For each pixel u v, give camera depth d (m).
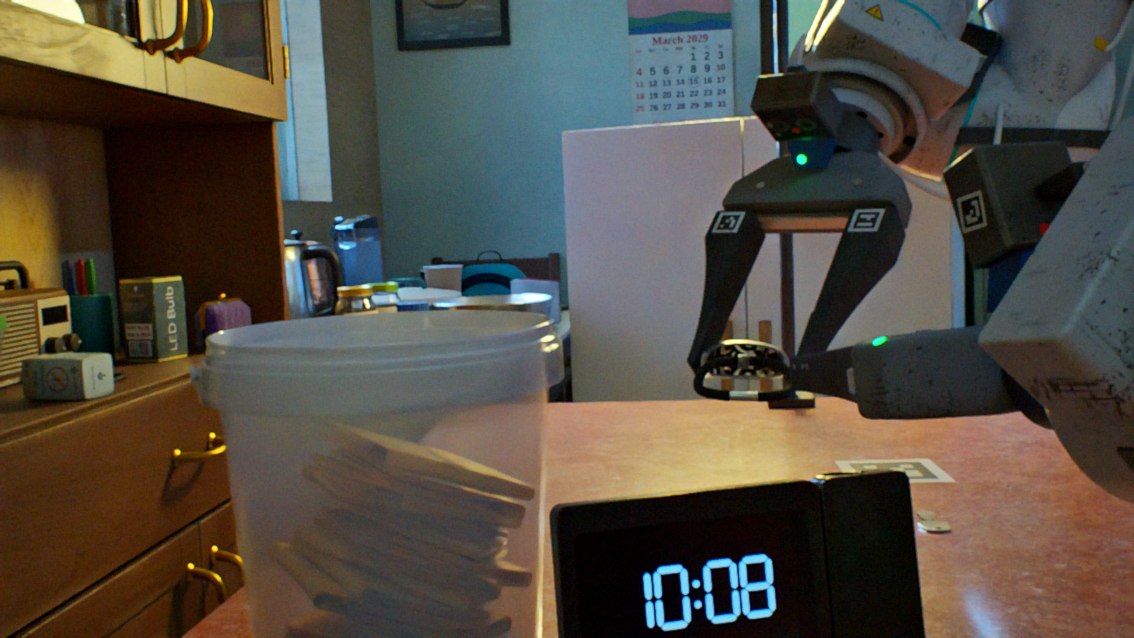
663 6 3.190
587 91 3.241
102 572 1.138
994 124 0.806
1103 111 0.795
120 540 1.174
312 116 2.853
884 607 0.562
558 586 0.527
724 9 3.172
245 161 1.702
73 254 1.629
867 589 0.560
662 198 2.018
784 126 0.673
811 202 0.683
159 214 1.725
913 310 1.862
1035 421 0.400
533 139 3.271
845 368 0.487
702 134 1.976
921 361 0.407
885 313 1.881
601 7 3.214
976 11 4.015
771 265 1.950
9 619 0.986
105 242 1.718
